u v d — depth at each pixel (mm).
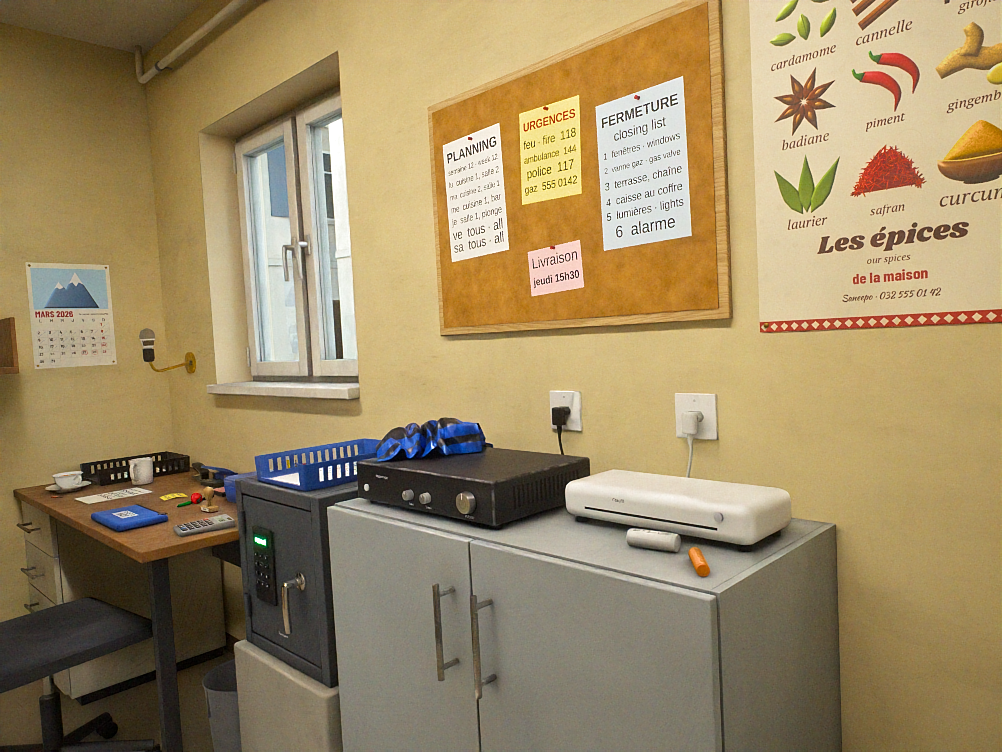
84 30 2859
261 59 2406
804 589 1098
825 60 1145
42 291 2851
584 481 1274
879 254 1111
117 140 3047
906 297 1089
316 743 1636
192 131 2828
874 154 1106
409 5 1852
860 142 1118
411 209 1909
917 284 1078
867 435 1145
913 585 1114
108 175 3023
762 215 1237
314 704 1629
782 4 1186
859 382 1148
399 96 1908
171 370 3167
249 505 1853
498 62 1647
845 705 1202
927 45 1045
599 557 1077
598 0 1442
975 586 1056
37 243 2840
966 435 1049
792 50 1180
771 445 1258
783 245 1215
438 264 1827
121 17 2766
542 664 1110
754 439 1280
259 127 2757
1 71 2755
